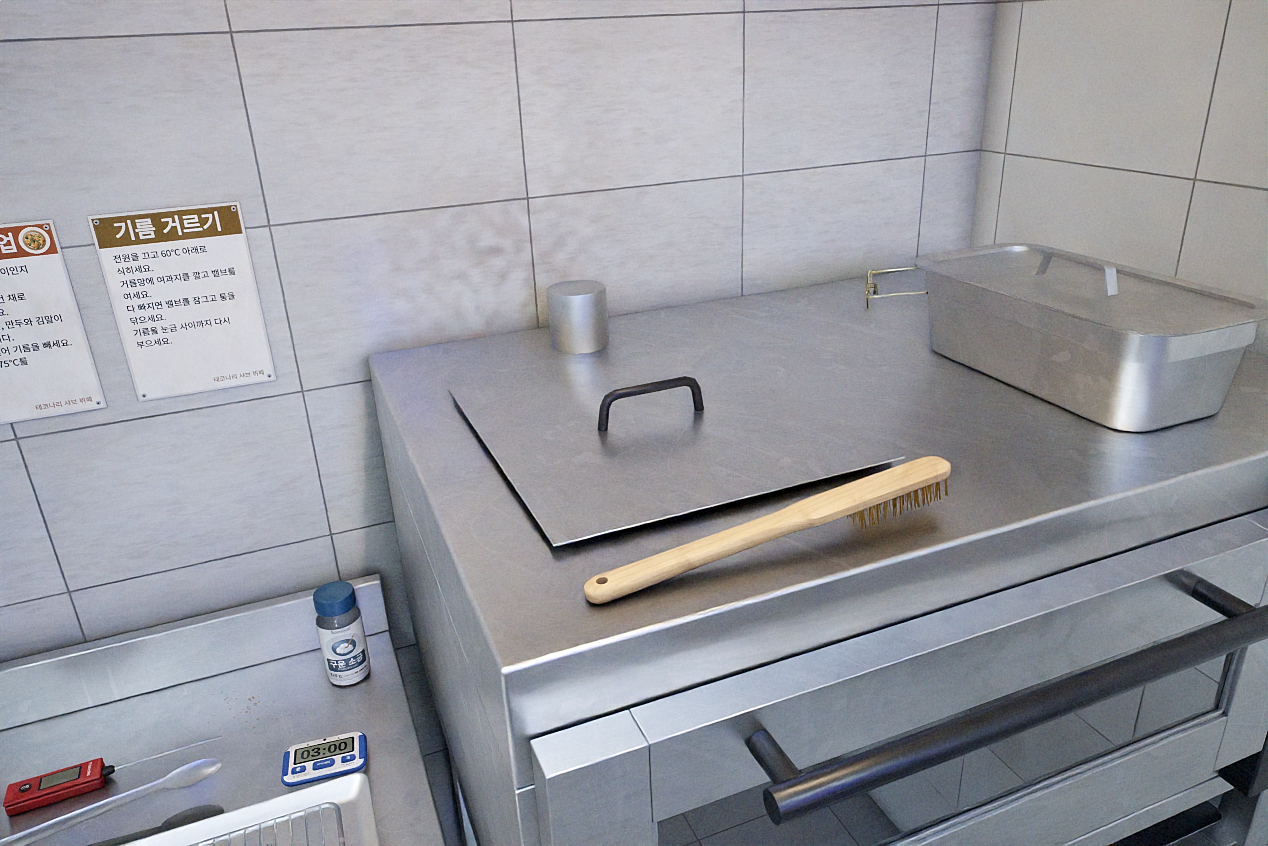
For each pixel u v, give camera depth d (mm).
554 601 594
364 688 1097
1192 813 1062
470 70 1030
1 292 931
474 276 1116
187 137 947
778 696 582
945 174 1331
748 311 1178
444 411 905
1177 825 1048
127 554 1076
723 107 1162
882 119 1257
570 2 1045
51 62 881
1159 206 1086
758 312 1172
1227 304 808
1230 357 788
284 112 973
